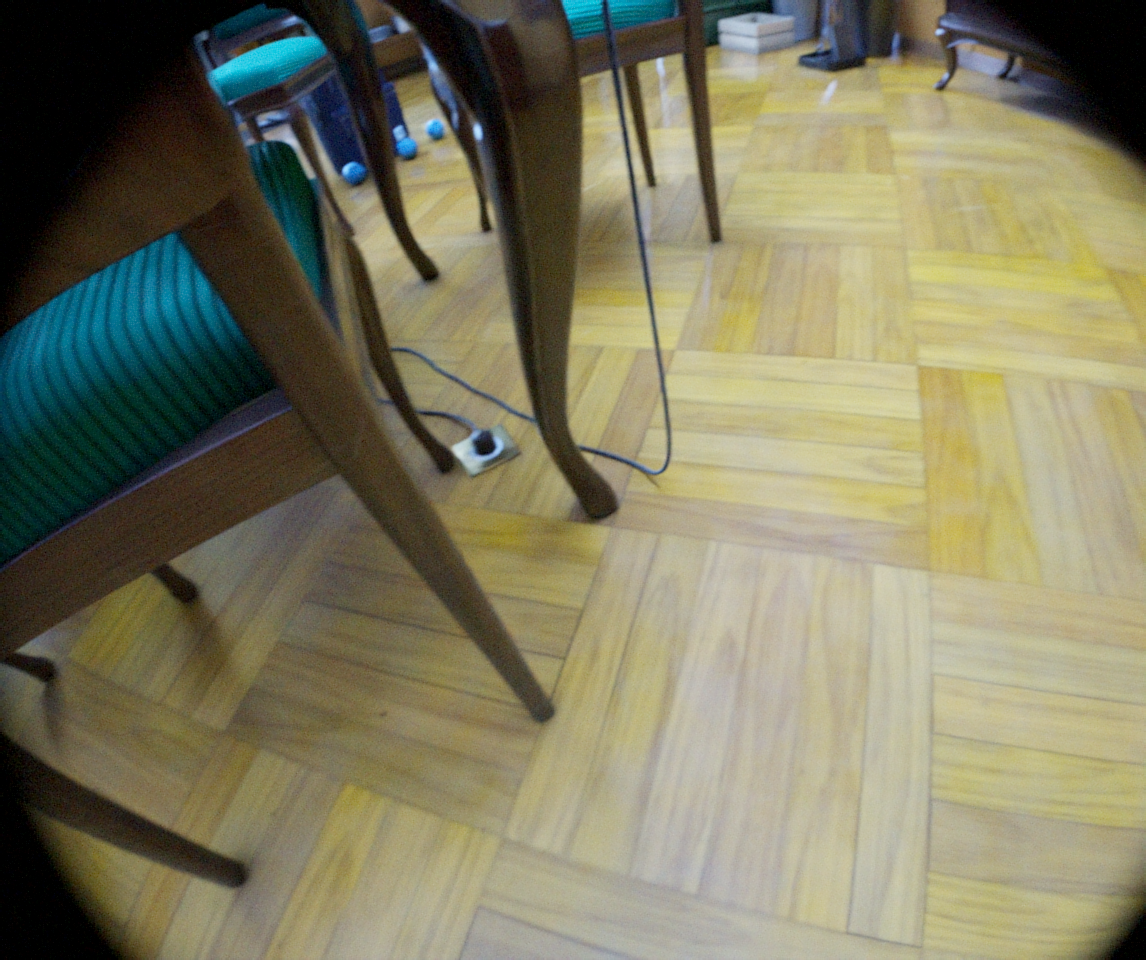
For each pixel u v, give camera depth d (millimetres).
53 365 232
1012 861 453
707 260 1133
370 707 643
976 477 710
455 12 310
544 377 583
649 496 774
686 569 693
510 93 355
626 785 551
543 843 529
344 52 891
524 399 944
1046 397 777
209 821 581
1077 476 686
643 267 515
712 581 677
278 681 681
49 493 251
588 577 708
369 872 531
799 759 541
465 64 345
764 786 531
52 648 772
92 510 266
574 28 800
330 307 350
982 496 691
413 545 372
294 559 803
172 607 783
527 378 593
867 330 924
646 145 1313
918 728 539
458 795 568
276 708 658
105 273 277
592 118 1864
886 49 1970
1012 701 537
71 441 246
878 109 1594
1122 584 588
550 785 562
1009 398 786
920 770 516
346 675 673
